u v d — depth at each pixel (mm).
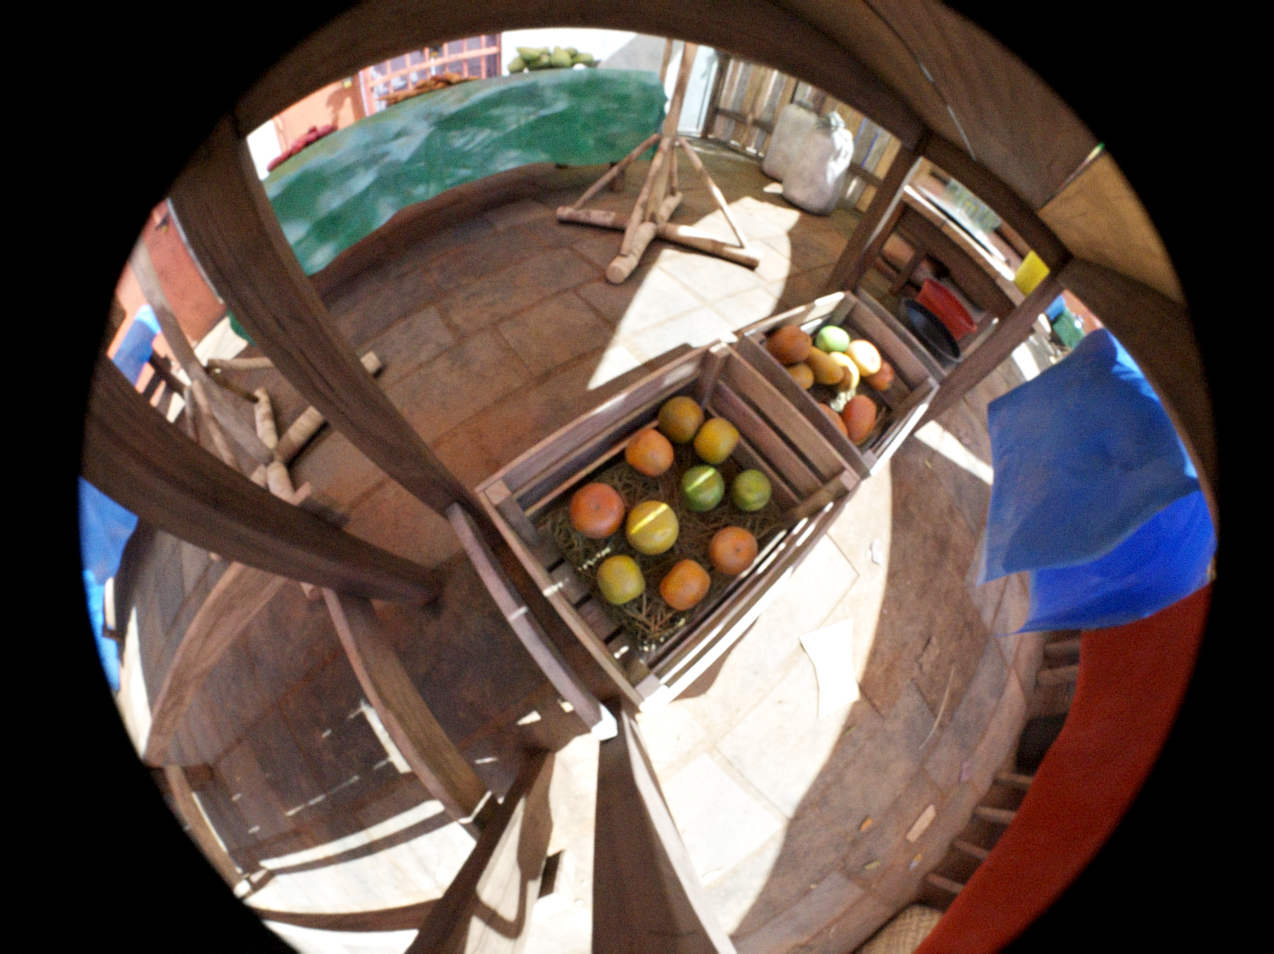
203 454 103
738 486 523
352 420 202
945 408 712
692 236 988
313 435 609
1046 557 140
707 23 75
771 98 1397
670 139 672
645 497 546
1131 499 61
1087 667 54
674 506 547
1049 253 203
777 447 563
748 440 696
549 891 157
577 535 514
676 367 491
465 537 385
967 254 426
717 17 69
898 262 1183
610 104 723
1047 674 543
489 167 711
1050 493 157
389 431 242
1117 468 81
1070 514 128
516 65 502
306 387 149
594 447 517
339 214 491
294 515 224
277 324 102
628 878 95
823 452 483
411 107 368
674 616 491
